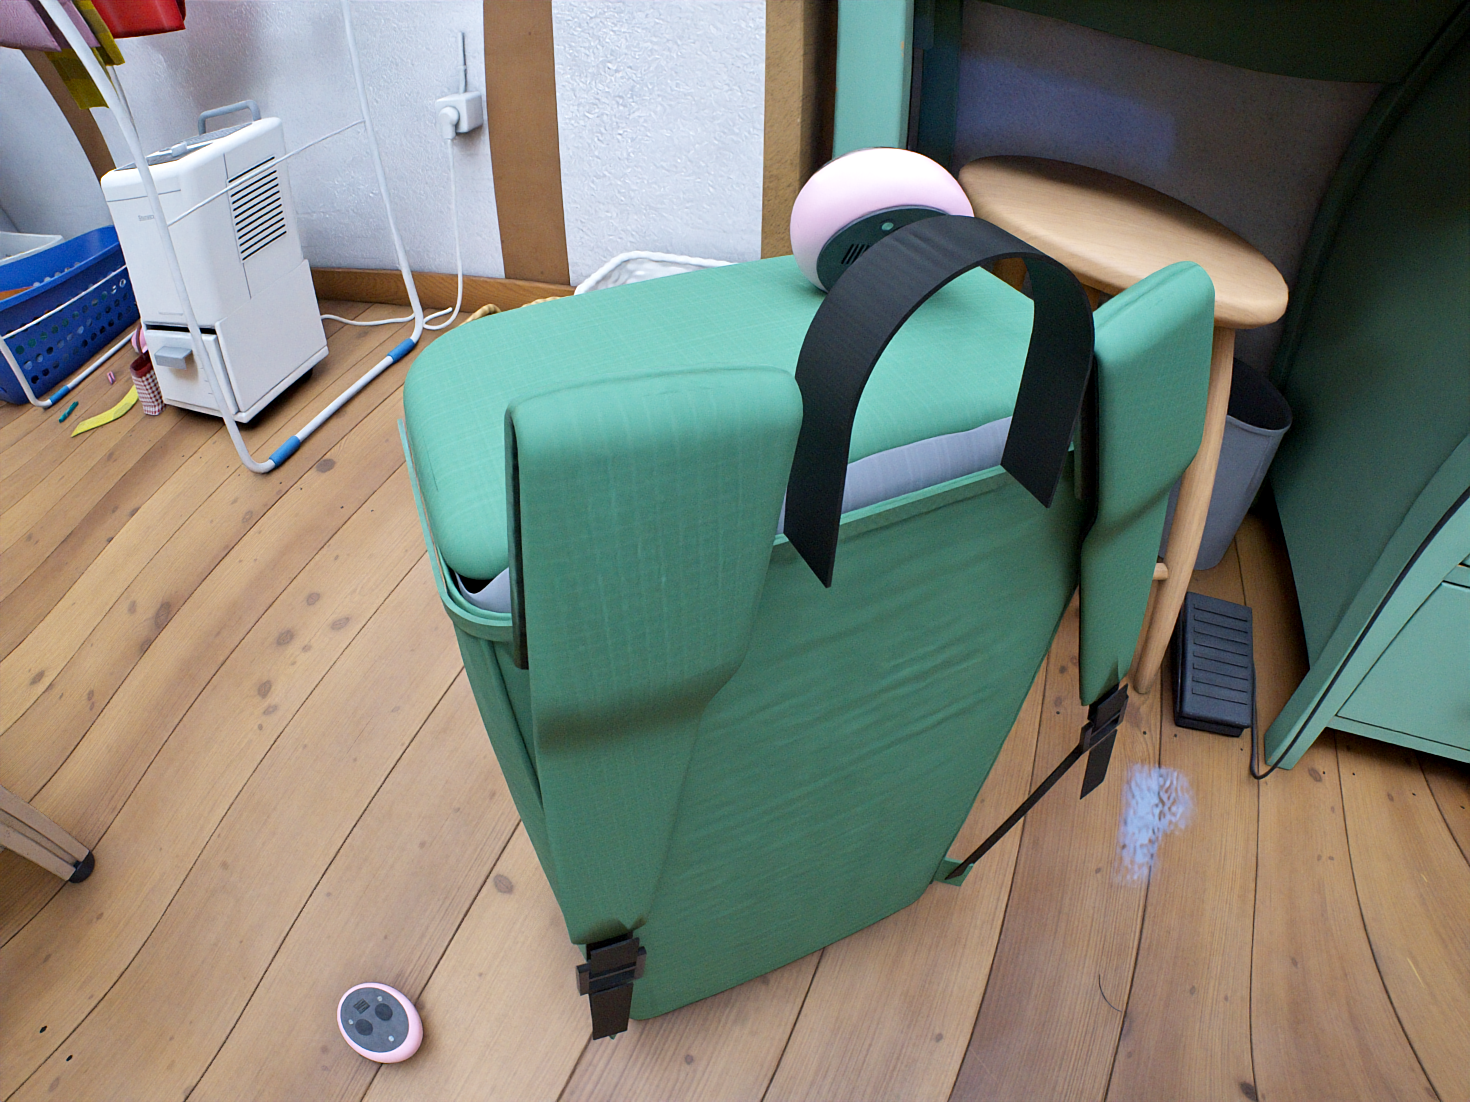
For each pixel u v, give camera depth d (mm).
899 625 305
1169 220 551
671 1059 529
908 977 576
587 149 1119
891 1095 497
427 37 1038
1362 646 545
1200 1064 469
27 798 631
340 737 743
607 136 1093
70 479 1091
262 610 867
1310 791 655
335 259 1441
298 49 1101
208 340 1003
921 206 266
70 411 1274
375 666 811
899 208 265
